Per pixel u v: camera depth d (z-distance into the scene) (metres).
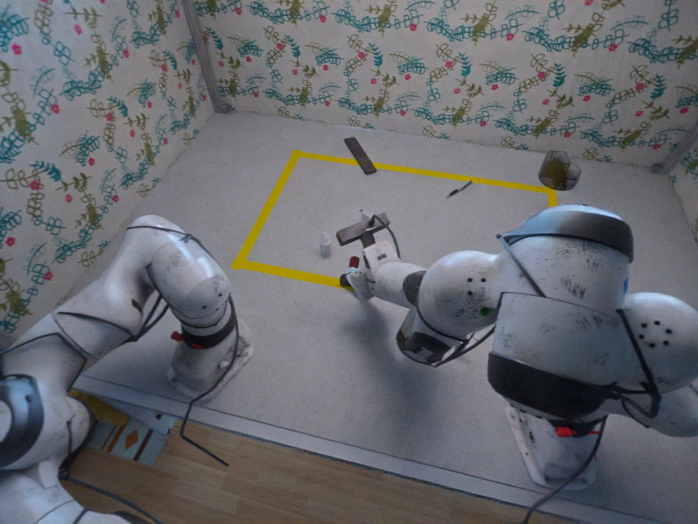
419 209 1.261
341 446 0.825
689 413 0.506
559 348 0.335
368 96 1.430
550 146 1.417
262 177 1.361
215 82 1.527
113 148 1.121
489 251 1.152
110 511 1.467
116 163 1.143
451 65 1.273
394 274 0.716
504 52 1.204
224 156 1.435
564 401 0.330
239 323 0.921
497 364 0.369
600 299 0.337
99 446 1.606
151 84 1.224
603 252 0.345
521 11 1.107
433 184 1.337
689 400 0.508
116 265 0.645
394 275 0.714
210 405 0.875
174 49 1.298
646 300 0.369
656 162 1.368
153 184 1.322
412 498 1.495
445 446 0.821
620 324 0.348
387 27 1.226
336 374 0.920
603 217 0.353
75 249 1.056
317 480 1.534
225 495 1.501
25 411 0.498
